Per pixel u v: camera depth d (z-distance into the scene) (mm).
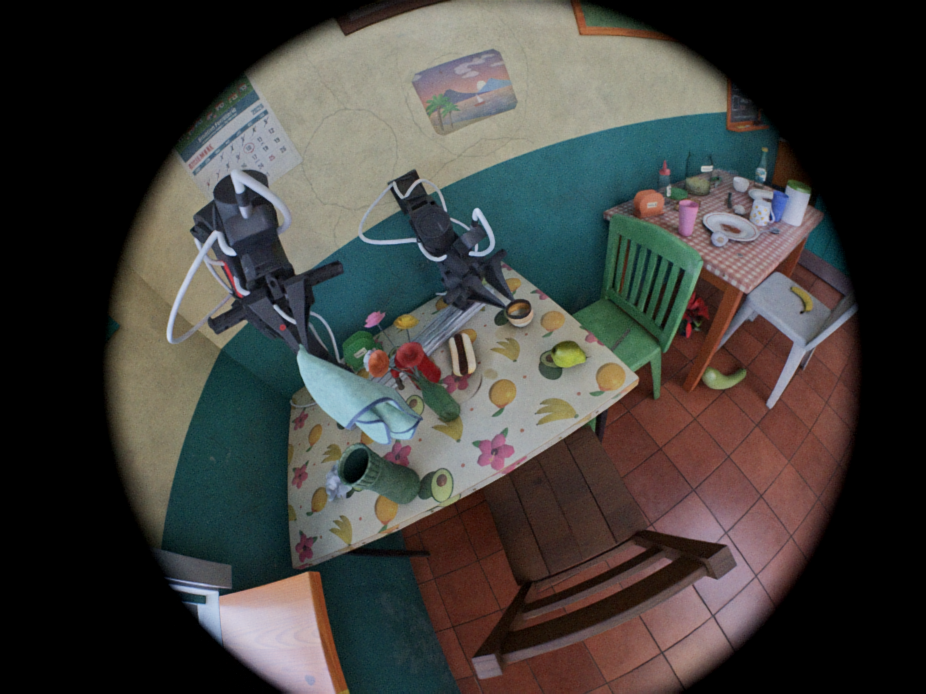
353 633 567
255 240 183
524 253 1036
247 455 652
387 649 616
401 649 662
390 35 368
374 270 840
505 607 883
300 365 246
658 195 818
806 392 839
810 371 873
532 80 570
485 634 827
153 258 426
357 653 516
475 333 800
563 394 590
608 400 546
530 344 706
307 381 257
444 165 695
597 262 1224
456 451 595
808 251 1086
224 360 724
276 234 199
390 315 983
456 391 696
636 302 1590
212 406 598
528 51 495
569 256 1134
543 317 747
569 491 722
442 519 1214
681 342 1315
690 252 619
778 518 648
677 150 900
